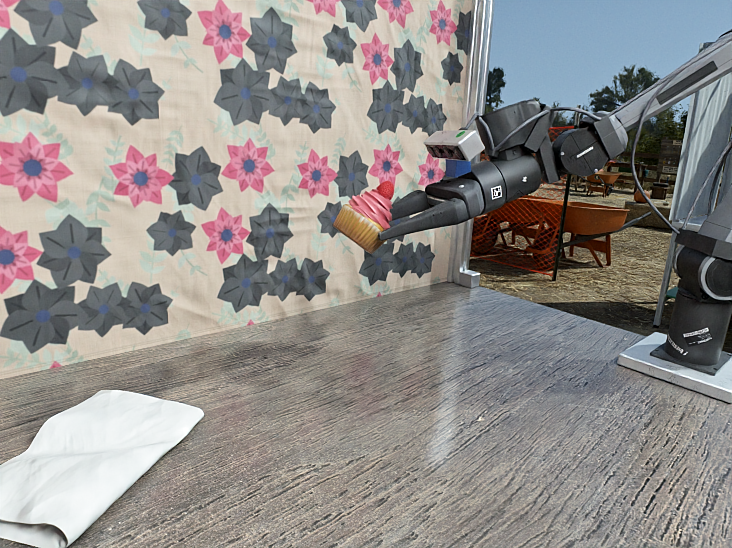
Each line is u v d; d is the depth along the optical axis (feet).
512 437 1.545
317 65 2.278
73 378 1.759
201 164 2.030
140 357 1.958
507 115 1.881
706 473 1.387
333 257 2.604
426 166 2.908
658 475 1.376
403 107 2.685
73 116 1.686
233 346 2.112
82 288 1.835
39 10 1.546
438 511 1.215
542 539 1.134
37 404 1.575
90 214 1.796
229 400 1.681
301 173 2.357
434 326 2.462
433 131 2.880
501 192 1.901
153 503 1.186
